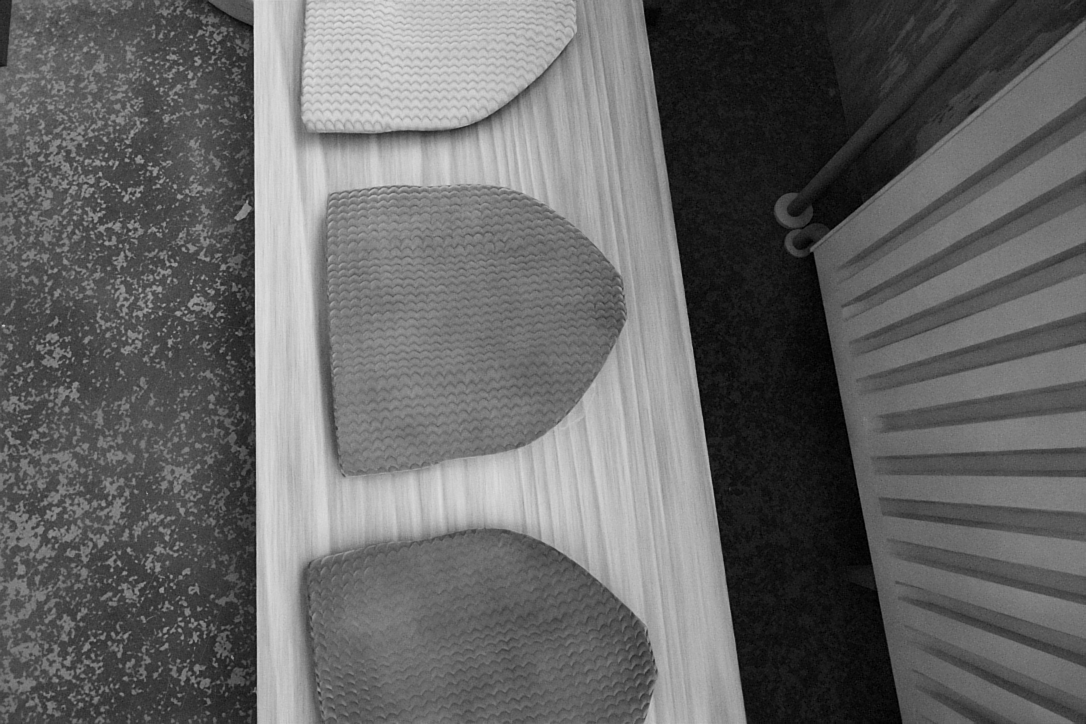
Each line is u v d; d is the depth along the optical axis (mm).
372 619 339
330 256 380
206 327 593
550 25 420
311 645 370
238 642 538
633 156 430
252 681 532
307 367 403
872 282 414
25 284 603
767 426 571
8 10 658
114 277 603
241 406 578
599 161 430
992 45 433
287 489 388
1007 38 419
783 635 536
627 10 453
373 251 379
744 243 606
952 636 365
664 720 361
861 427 445
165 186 622
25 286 602
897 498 410
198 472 567
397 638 337
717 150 625
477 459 391
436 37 416
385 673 332
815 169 620
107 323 594
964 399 336
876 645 534
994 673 341
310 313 410
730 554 550
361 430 362
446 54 413
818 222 609
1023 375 294
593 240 418
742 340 587
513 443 370
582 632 343
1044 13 389
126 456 570
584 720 332
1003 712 328
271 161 431
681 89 638
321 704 330
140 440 573
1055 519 290
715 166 622
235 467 567
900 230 385
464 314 379
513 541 359
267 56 447
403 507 385
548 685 337
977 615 350
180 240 610
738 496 559
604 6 453
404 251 380
